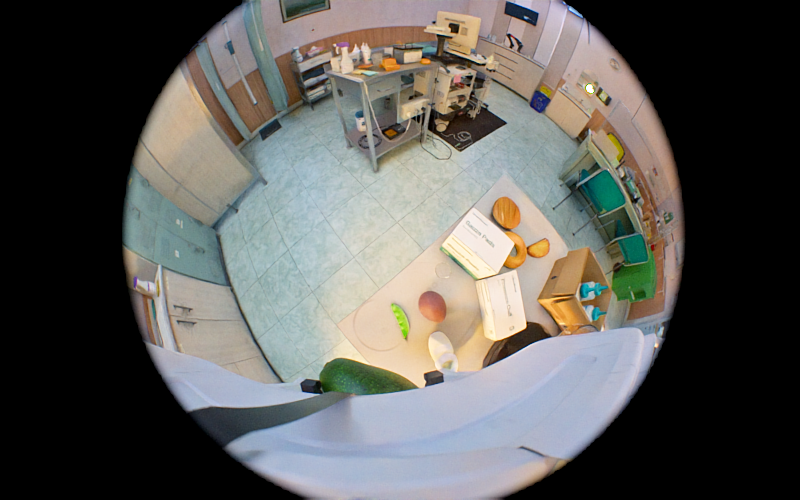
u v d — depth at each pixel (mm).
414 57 777
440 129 1620
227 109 902
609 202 752
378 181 1417
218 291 785
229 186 1059
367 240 1242
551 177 1557
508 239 336
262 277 1108
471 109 1604
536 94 1924
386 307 393
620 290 921
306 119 1790
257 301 1036
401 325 374
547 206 1404
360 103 1881
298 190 1385
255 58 741
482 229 342
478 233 339
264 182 1391
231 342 615
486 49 1943
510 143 1694
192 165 575
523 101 2298
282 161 1521
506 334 311
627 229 858
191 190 676
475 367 338
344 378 79
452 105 1374
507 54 1734
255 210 1314
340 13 876
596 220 1321
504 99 2186
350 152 1536
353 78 703
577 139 2100
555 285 336
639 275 581
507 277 357
